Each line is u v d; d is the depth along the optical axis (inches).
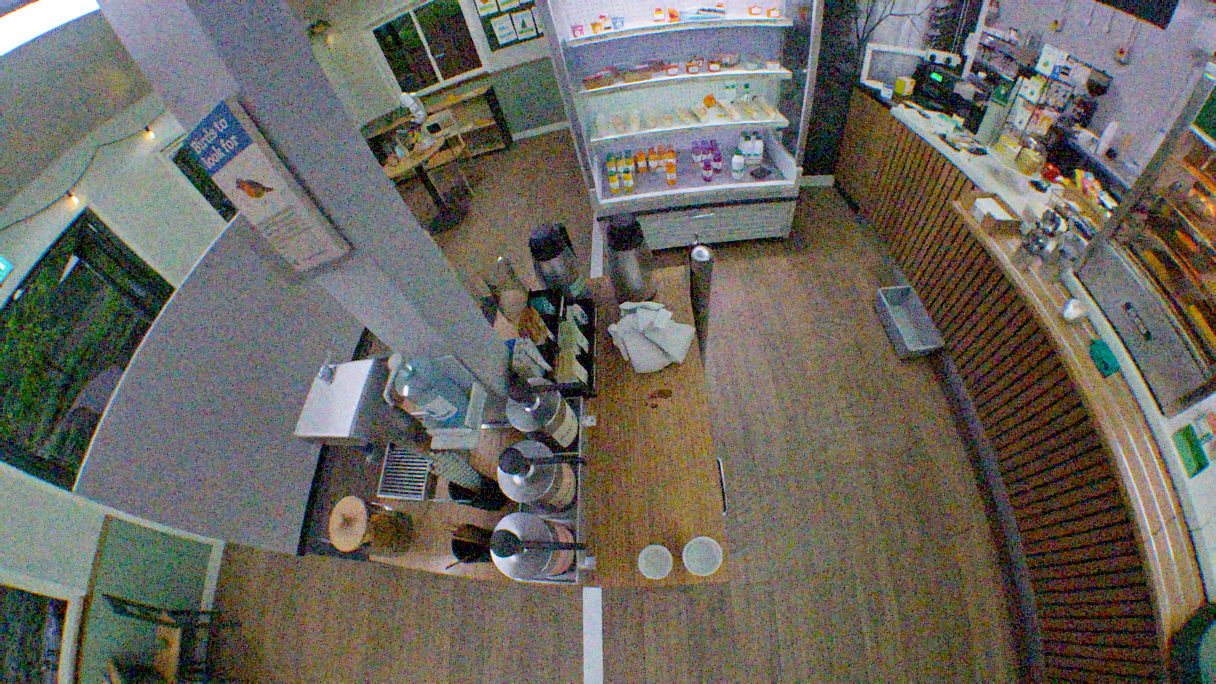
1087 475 24.24
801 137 61.77
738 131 81.93
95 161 27.55
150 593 33.83
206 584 50.41
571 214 108.97
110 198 34.08
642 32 52.81
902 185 63.32
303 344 32.71
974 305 48.35
